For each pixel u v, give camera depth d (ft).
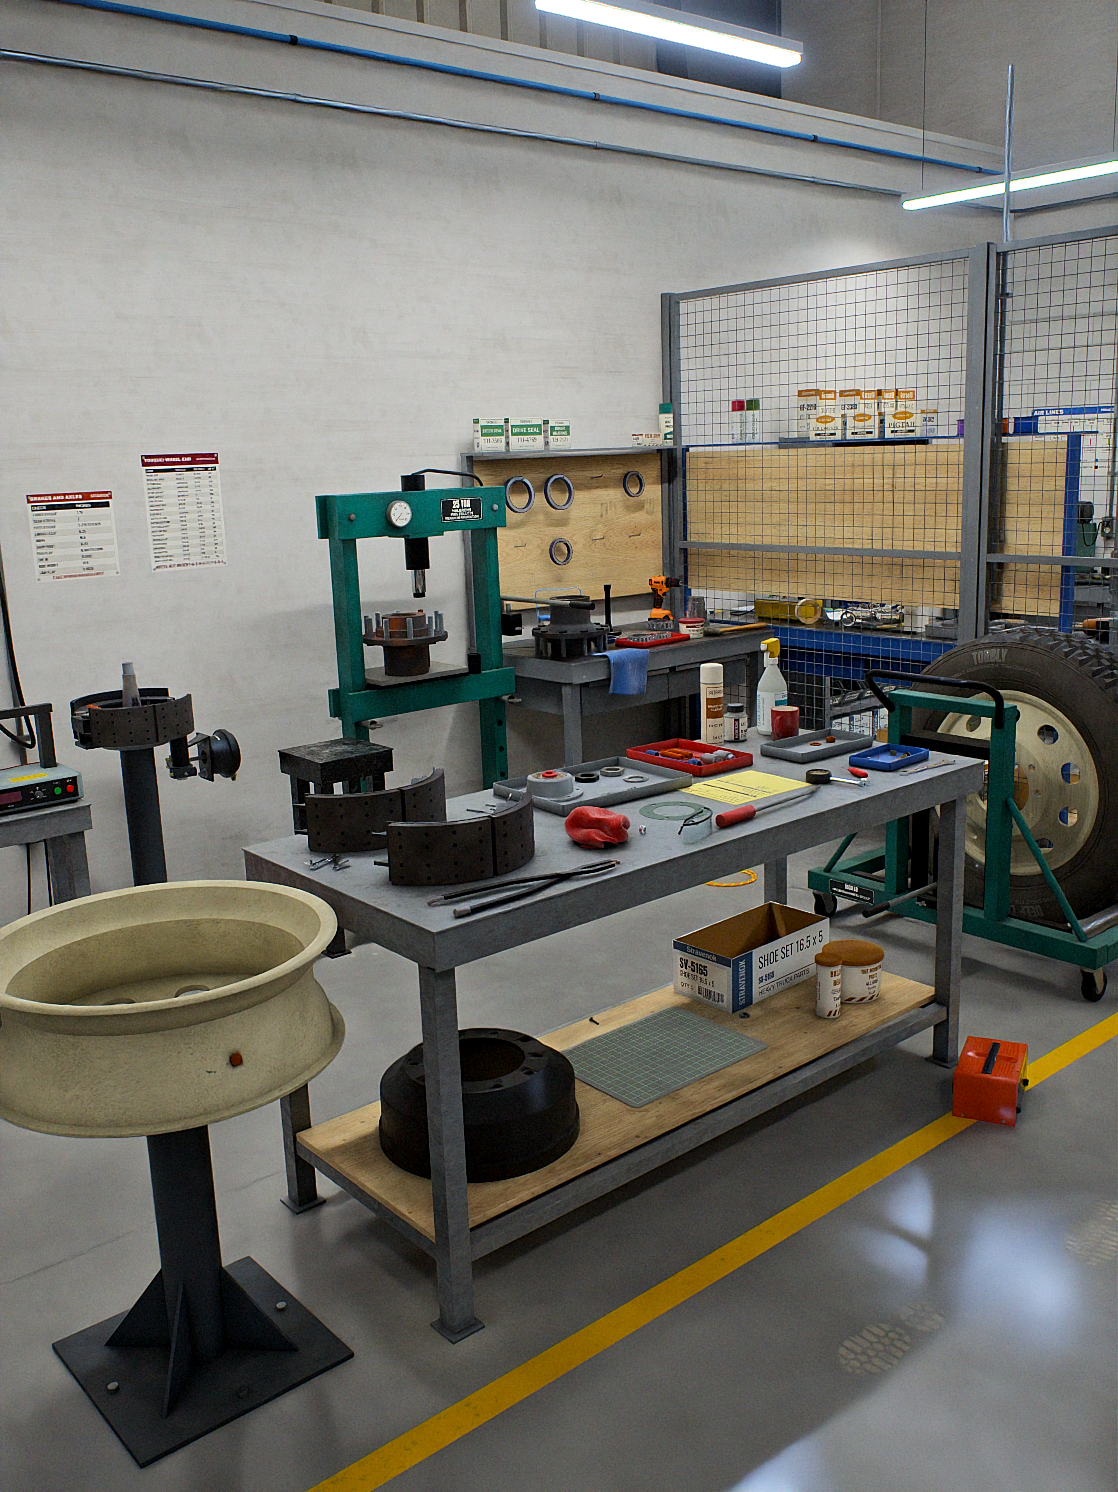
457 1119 8.395
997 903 13.907
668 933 15.737
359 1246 9.700
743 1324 8.684
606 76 19.103
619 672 17.669
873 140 23.100
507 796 10.851
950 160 24.592
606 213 19.465
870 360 23.901
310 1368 8.351
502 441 18.366
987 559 16.850
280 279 16.287
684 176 20.356
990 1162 10.515
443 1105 8.304
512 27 26.053
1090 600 23.843
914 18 27.077
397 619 16.271
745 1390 8.074
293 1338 8.643
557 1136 9.565
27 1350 8.670
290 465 16.737
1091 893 14.437
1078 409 25.802
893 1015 11.781
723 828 9.810
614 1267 9.343
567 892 8.552
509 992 14.183
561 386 19.382
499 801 10.797
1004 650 14.771
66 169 14.471
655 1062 10.983
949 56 26.629
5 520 14.588
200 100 15.321
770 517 19.803
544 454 19.358
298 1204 10.191
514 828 8.957
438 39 17.234
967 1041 11.736
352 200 16.766
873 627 19.169
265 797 17.182
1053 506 16.315
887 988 12.320
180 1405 8.058
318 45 16.084
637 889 8.989
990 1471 7.363
